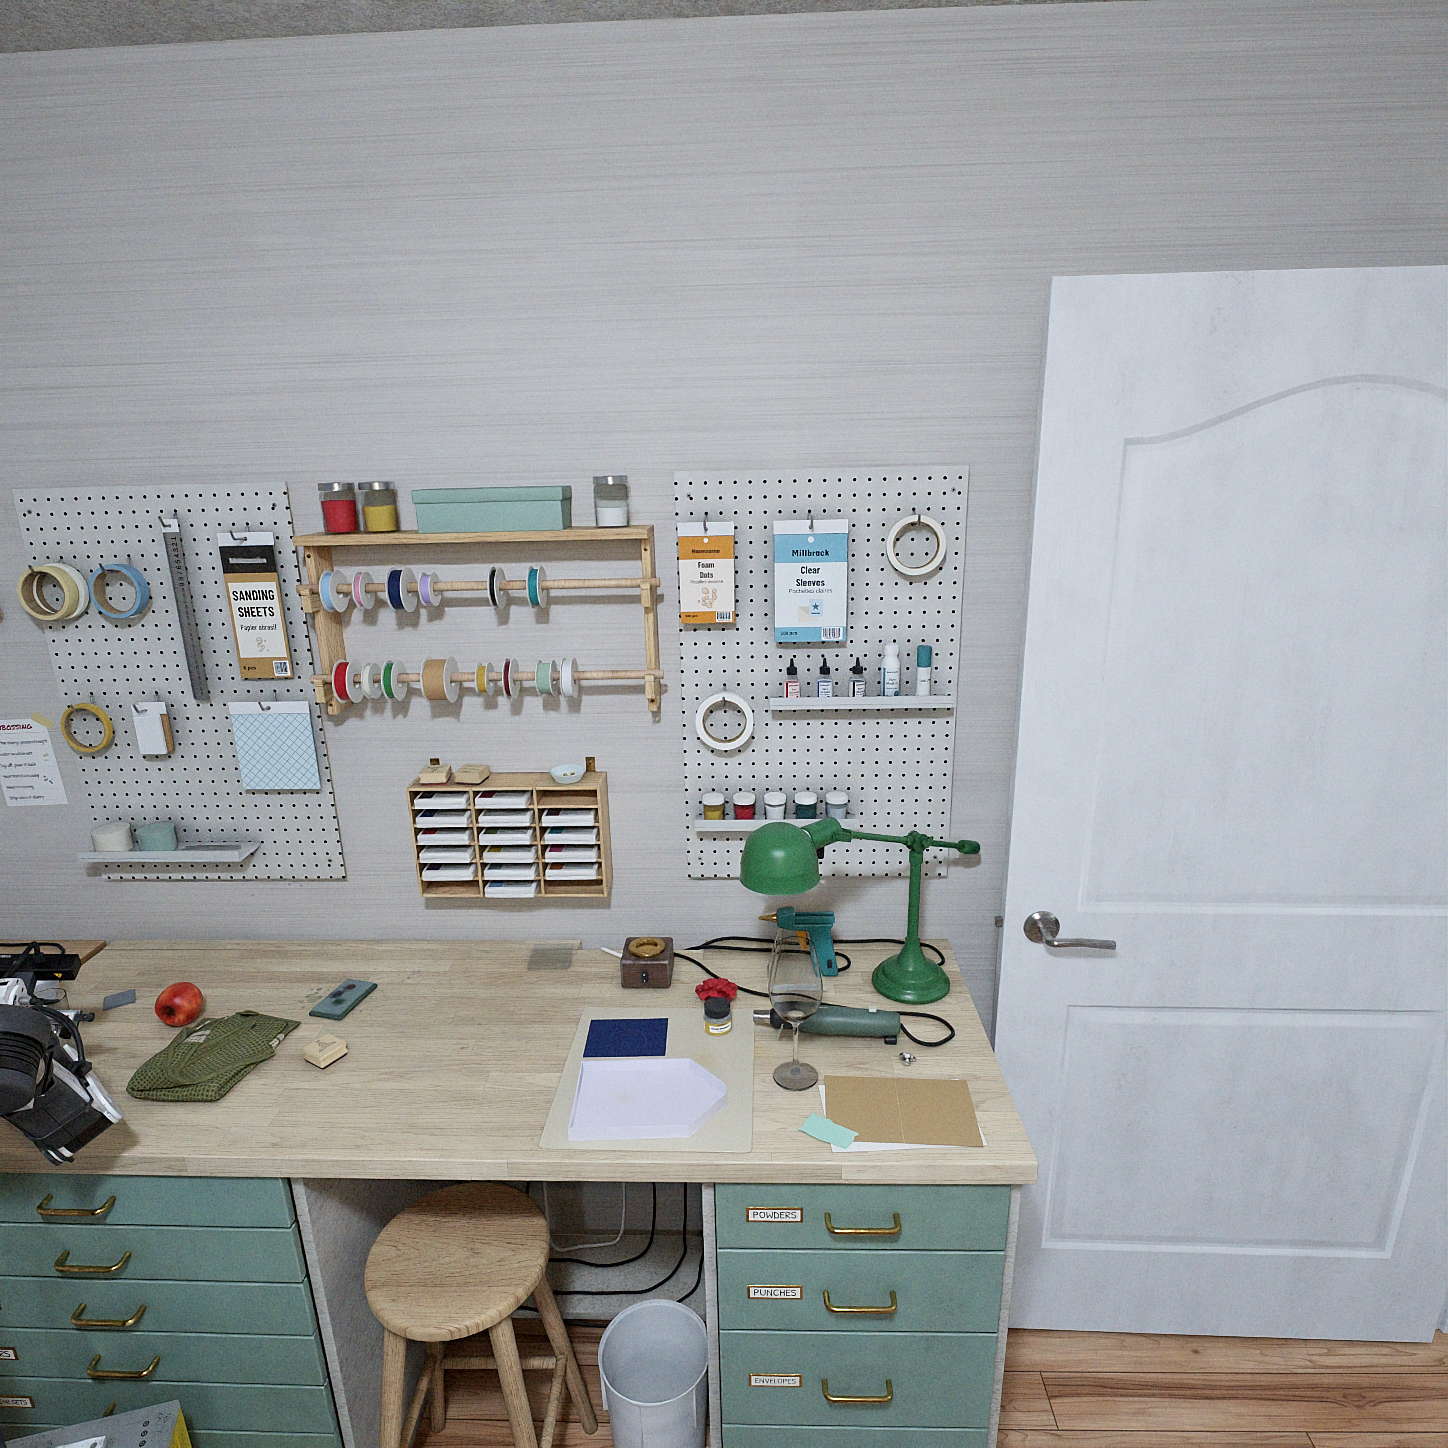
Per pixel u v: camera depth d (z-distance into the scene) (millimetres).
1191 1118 1719
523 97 1412
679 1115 1315
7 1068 948
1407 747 1488
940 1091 1356
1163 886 1588
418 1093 1380
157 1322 1371
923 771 1682
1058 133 1400
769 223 1451
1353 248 1431
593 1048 1474
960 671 1650
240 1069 1417
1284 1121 1707
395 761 1739
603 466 1568
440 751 1729
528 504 1496
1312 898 1578
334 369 1538
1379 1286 1800
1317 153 1395
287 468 1588
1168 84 1376
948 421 1528
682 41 1383
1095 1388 1778
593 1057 1452
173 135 1443
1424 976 1601
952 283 1467
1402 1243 1766
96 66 1418
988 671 1648
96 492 1587
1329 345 1324
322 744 1708
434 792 1687
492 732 1715
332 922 1844
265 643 1636
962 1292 1298
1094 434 1382
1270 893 1578
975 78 1383
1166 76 1373
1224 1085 1694
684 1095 1356
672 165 1432
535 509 1498
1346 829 1535
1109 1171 1767
